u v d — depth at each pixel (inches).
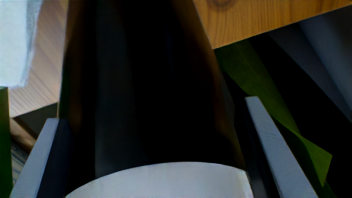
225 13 7.15
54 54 7.61
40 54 7.57
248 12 7.18
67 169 3.02
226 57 20.24
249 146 2.58
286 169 2.26
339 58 30.56
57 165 2.77
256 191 2.48
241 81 18.17
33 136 28.16
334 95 32.62
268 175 2.29
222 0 6.89
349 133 19.73
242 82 18.08
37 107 8.99
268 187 2.22
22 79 2.76
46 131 3.01
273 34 39.44
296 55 36.71
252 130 2.64
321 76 34.24
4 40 2.40
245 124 2.70
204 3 6.91
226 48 20.80
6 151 5.76
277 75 24.36
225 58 20.23
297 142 17.70
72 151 3.21
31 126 28.58
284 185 2.16
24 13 2.24
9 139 6.17
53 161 2.73
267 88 17.65
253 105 2.84
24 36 2.39
